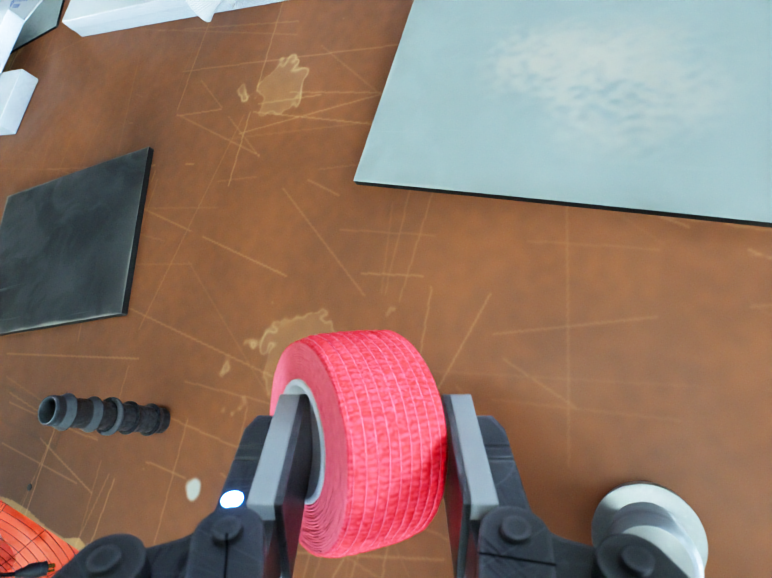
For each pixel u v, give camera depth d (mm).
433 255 223
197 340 268
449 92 239
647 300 182
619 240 192
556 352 190
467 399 124
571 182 202
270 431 113
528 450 185
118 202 324
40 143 396
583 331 188
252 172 286
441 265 220
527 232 208
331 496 110
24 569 946
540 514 177
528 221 209
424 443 110
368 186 249
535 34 228
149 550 90
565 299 194
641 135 195
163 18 364
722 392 165
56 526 274
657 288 182
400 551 194
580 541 170
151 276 297
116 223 318
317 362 116
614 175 195
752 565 149
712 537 155
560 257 200
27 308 334
